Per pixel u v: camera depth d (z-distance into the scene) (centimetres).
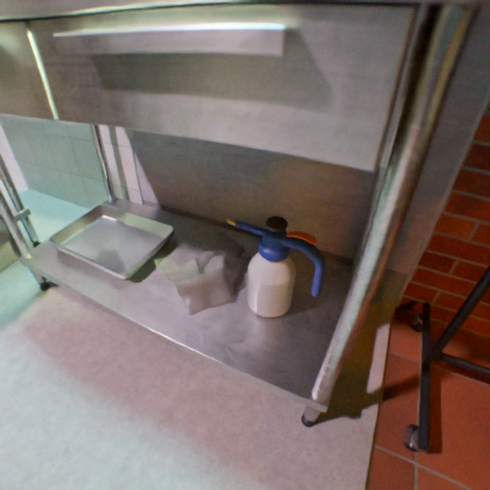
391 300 102.0
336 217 94.1
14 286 109.1
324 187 90.3
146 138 110.2
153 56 32.4
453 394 76.9
